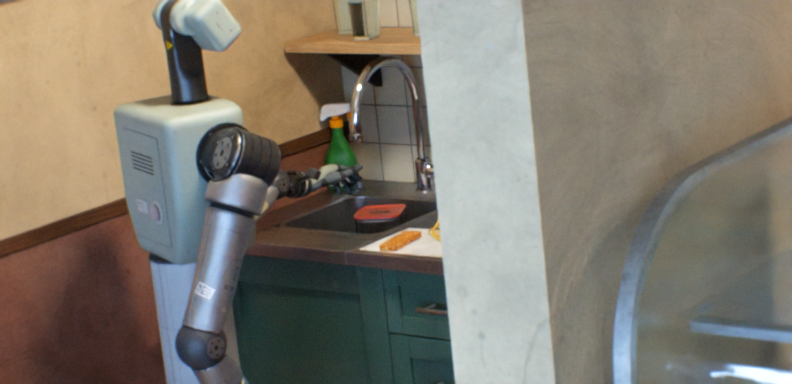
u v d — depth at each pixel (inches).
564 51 69.02
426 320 155.69
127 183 143.48
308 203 177.21
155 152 136.78
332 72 182.09
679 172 73.12
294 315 165.34
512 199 68.93
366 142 183.41
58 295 154.77
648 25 73.94
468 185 70.02
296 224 171.52
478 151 69.33
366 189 180.59
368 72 168.90
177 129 134.62
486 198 69.65
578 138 70.17
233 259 132.22
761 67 82.23
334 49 171.66
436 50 69.34
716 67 78.80
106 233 158.78
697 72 77.46
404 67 173.15
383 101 180.79
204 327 131.50
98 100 157.22
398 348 158.36
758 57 81.94
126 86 159.76
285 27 176.05
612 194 72.45
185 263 138.71
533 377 70.43
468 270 71.04
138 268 162.11
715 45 78.61
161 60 162.98
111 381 160.29
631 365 69.61
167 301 140.95
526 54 66.97
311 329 164.49
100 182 157.97
